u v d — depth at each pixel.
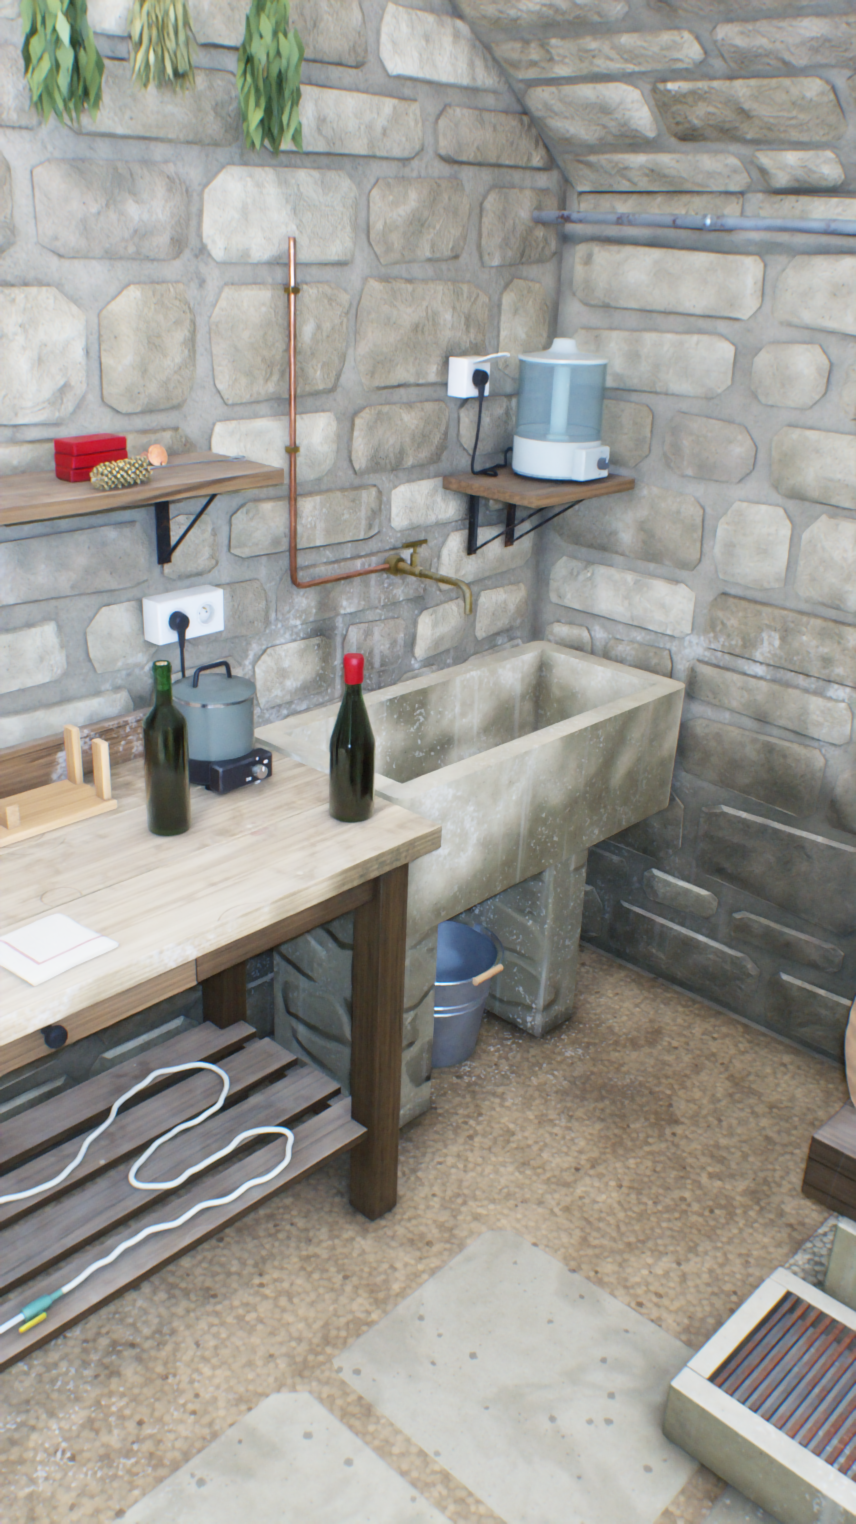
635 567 3.109
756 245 2.682
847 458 2.649
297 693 2.787
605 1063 3.044
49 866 2.046
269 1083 2.927
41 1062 2.575
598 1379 2.207
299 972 2.828
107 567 2.334
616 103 2.579
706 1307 2.366
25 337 2.084
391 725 2.909
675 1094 2.945
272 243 2.385
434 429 2.851
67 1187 2.289
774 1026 3.186
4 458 2.123
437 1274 2.413
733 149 2.556
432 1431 2.101
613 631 3.207
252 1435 2.082
